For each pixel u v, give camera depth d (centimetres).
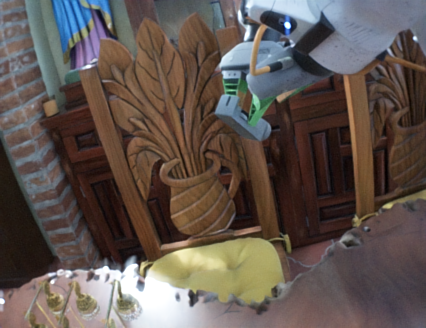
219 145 106.7
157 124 104.3
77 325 58.7
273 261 101.7
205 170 110.5
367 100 100.6
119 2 168.7
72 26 142.9
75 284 46.3
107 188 166.2
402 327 40.6
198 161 109.1
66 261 169.3
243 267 101.9
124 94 101.3
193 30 93.5
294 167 161.7
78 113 149.4
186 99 101.9
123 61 97.3
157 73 99.0
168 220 172.8
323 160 159.0
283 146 157.7
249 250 107.4
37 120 149.1
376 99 100.9
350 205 168.0
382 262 54.7
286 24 29.1
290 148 158.0
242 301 57.2
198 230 119.3
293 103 149.4
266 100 42.1
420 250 53.3
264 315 52.5
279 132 149.6
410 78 97.1
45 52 170.5
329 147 156.6
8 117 138.8
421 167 109.8
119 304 45.4
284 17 28.4
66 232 162.3
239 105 54.4
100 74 98.7
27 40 146.1
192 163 109.2
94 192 167.6
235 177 110.8
